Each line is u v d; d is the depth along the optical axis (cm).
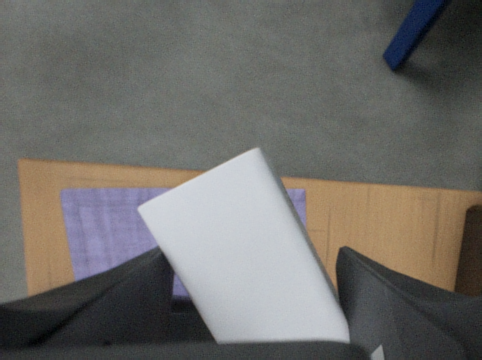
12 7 100.5
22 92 104.2
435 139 121.5
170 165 112.5
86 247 32.0
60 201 31.2
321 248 34.8
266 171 12.9
